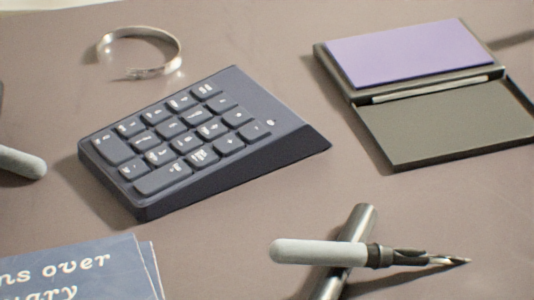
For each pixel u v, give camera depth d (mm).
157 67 897
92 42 939
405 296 721
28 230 772
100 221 777
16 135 849
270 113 821
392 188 798
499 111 858
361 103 866
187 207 787
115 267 700
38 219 780
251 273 738
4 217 782
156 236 766
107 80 899
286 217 778
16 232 770
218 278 735
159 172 786
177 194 778
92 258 706
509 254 747
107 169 798
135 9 976
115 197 796
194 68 909
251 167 801
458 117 853
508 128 842
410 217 775
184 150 799
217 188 793
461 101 868
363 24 953
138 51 928
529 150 826
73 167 821
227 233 767
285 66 909
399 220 773
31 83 898
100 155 815
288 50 926
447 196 791
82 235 767
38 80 901
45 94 887
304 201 789
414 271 737
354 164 818
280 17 962
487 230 764
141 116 833
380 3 977
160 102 842
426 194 793
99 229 771
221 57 920
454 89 879
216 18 963
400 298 719
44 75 906
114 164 798
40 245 761
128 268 699
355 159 822
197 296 724
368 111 860
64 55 926
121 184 786
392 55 896
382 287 727
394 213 779
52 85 896
